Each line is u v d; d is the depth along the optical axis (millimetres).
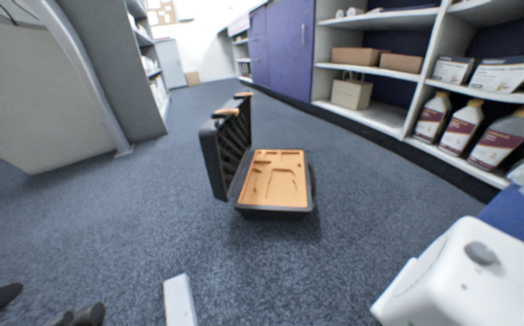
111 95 888
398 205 557
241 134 628
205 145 373
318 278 391
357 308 325
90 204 615
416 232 462
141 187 705
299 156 733
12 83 645
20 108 688
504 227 273
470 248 187
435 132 639
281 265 424
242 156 655
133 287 366
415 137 717
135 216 568
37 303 326
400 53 981
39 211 575
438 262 207
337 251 445
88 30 676
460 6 403
